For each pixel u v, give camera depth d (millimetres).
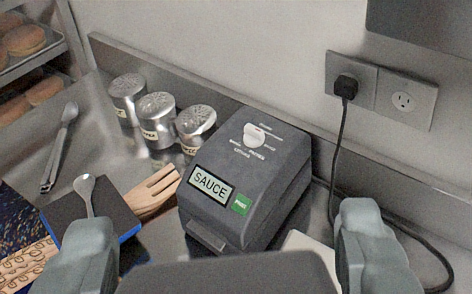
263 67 718
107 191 646
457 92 535
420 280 582
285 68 689
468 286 574
